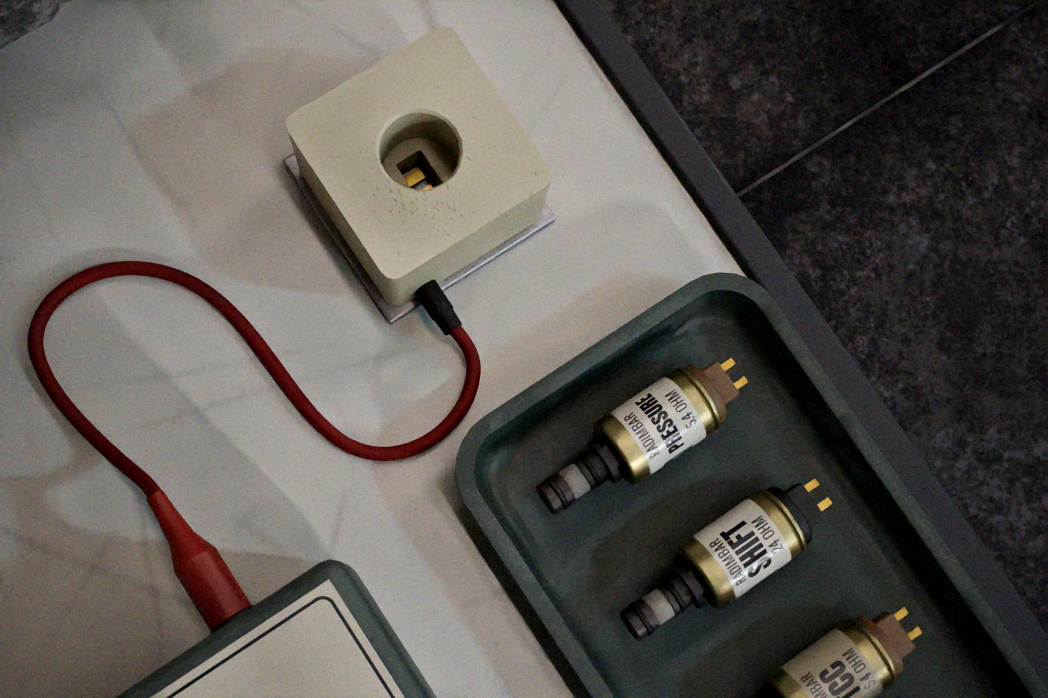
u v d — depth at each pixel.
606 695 0.435
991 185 1.492
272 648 0.381
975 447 1.435
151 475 0.458
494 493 0.462
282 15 0.493
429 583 0.459
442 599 0.458
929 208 1.481
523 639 0.458
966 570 0.469
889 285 1.461
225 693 0.378
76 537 0.453
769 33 1.505
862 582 0.468
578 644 0.438
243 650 0.380
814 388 0.460
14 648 0.445
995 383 1.450
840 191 1.477
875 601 0.467
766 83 1.494
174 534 0.412
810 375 0.460
